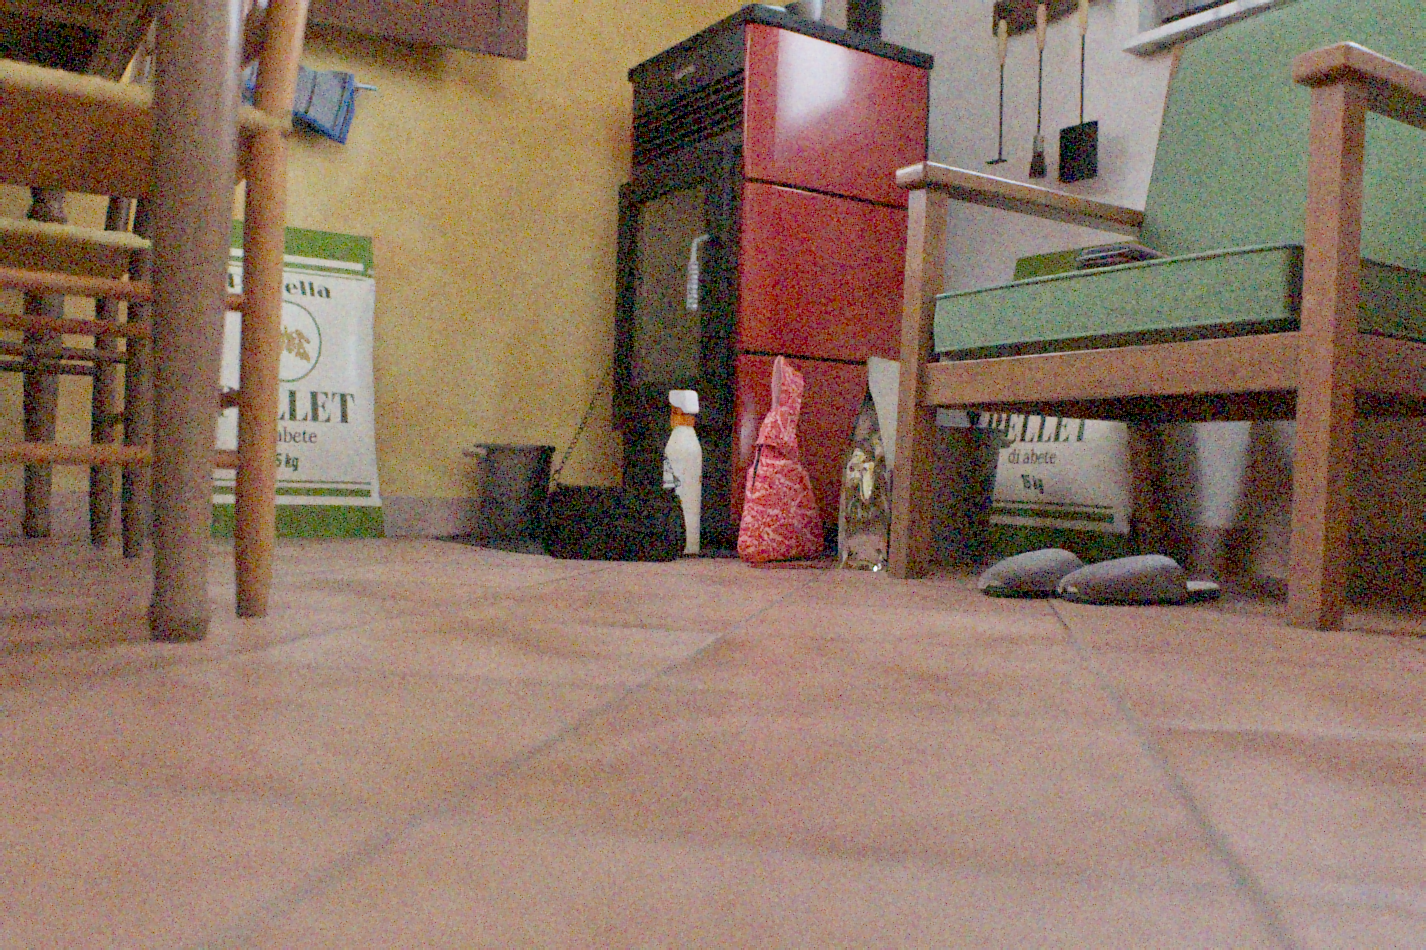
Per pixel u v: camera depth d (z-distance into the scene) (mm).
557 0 2720
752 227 2277
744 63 2285
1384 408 1697
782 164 2302
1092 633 1157
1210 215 1863
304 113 2340
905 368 1774
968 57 2654
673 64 2498
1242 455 2081
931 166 1746
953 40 2694
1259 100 1851
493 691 758
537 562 1861
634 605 1287
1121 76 2311
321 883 398
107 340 1970
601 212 2789
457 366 2605
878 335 2438
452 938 355
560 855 436
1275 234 1762
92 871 401
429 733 631
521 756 586
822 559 2140
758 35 2278
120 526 2239
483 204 2632
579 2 2750
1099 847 464
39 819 456
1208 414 1932
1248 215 1806
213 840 439
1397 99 1312
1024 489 2296
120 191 1307
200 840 438
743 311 2273
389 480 2527
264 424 1083
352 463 2336
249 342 1080
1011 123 2544
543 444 2719
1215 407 1922
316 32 2430
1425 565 1811
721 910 385
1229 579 1939
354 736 618
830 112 2363
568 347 2749
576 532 1937
